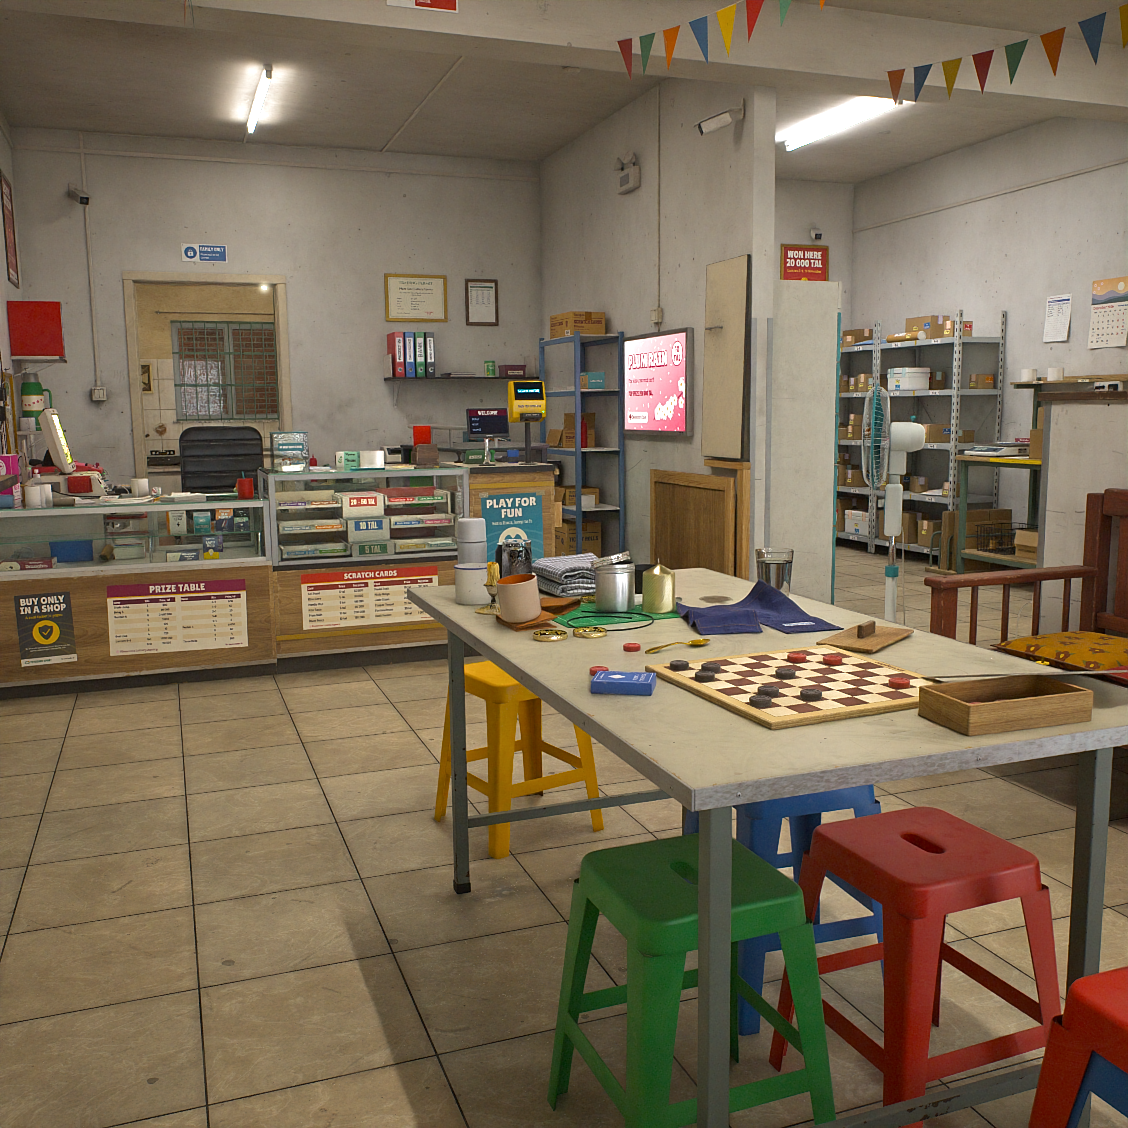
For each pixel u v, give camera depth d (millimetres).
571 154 7516
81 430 7283
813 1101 1615
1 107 6492
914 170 8351
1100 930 1589
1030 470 7349
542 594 2492
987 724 1396
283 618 4780
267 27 4347
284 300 7613
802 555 5756
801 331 5580
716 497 5694
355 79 6031
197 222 7365
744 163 5359
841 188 9036
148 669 4612
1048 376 6915
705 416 5776
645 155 6410
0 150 6404
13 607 4401
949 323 7539
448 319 8042
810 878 1836
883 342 8444
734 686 1614
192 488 6162
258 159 7447
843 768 1277
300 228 7599
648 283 6476
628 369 6735
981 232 7719
